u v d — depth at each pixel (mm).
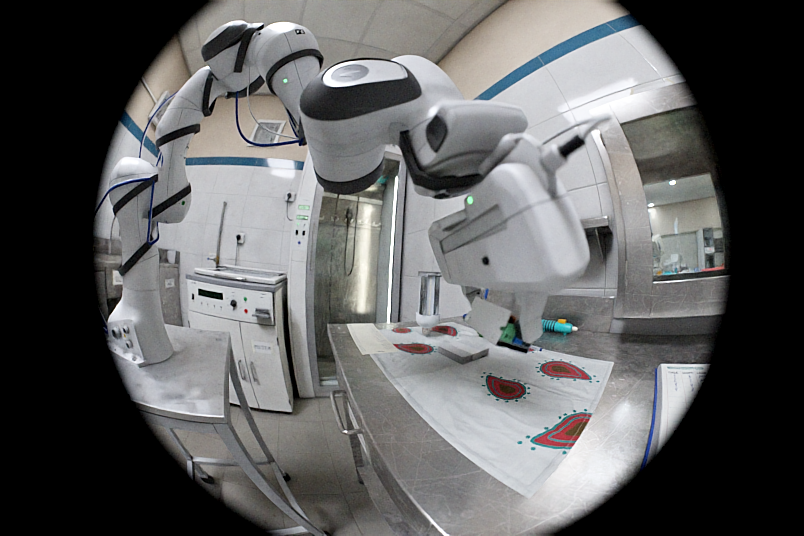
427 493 59
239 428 448
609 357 199
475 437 125
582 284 428
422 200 1341
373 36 968
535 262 88
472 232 157
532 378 225
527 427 121
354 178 223
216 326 661
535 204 81
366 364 301
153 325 99
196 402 85
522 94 602
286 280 1309
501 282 126
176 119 103
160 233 774
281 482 194
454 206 1029
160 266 619
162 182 130
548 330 438
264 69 144
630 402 69
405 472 83
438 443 123
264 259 1441
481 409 174
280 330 956
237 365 685
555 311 487
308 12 545
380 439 126
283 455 429
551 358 278
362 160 192
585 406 114
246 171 1357
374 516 200
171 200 164
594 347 264
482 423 147
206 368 174
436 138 126
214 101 195
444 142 117
